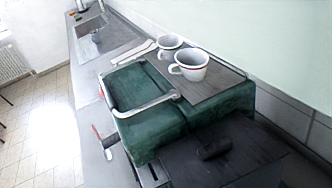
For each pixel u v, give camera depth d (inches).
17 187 53.07
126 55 36.20
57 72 104.48
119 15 58.74
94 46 47.02
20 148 65.58
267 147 9.43
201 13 2.81
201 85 12.33
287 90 1.98
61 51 104.58
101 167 19.93
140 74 15.83
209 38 2.89
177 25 3.70
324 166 13.23
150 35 38.67
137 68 16.71
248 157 9.37
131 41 41.67
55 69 107.99
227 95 11.13
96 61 40.14
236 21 2.24
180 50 13.67
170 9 3.69
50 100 83.71
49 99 84.69
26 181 53.61
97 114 26.74
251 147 9.68
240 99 11.35
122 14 55.23
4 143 70.97
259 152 9.38
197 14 2.92
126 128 11.79
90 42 50.28
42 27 96.72
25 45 98.67
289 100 13.93
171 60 15.50
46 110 78.56
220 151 9.86
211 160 9.87
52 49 102.91
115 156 20.38
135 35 43.42
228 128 10.90
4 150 67.76
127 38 43.67
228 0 2.22
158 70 15.28
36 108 82.56
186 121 11.35
